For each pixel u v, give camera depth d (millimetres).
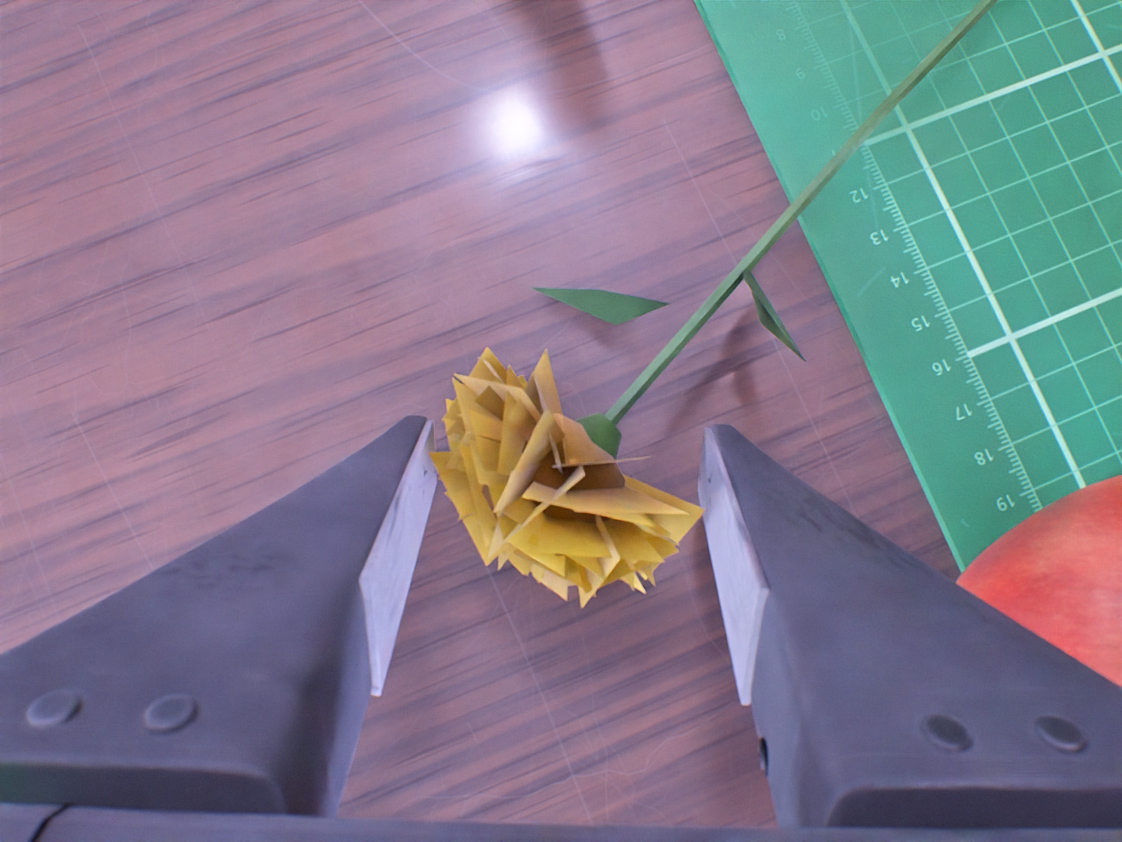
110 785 75
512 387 128
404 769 161
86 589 165
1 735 76
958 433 171
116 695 81
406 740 162
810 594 101
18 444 169
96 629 90
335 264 177
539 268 177
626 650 166
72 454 169
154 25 184
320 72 183
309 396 172
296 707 82
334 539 109
